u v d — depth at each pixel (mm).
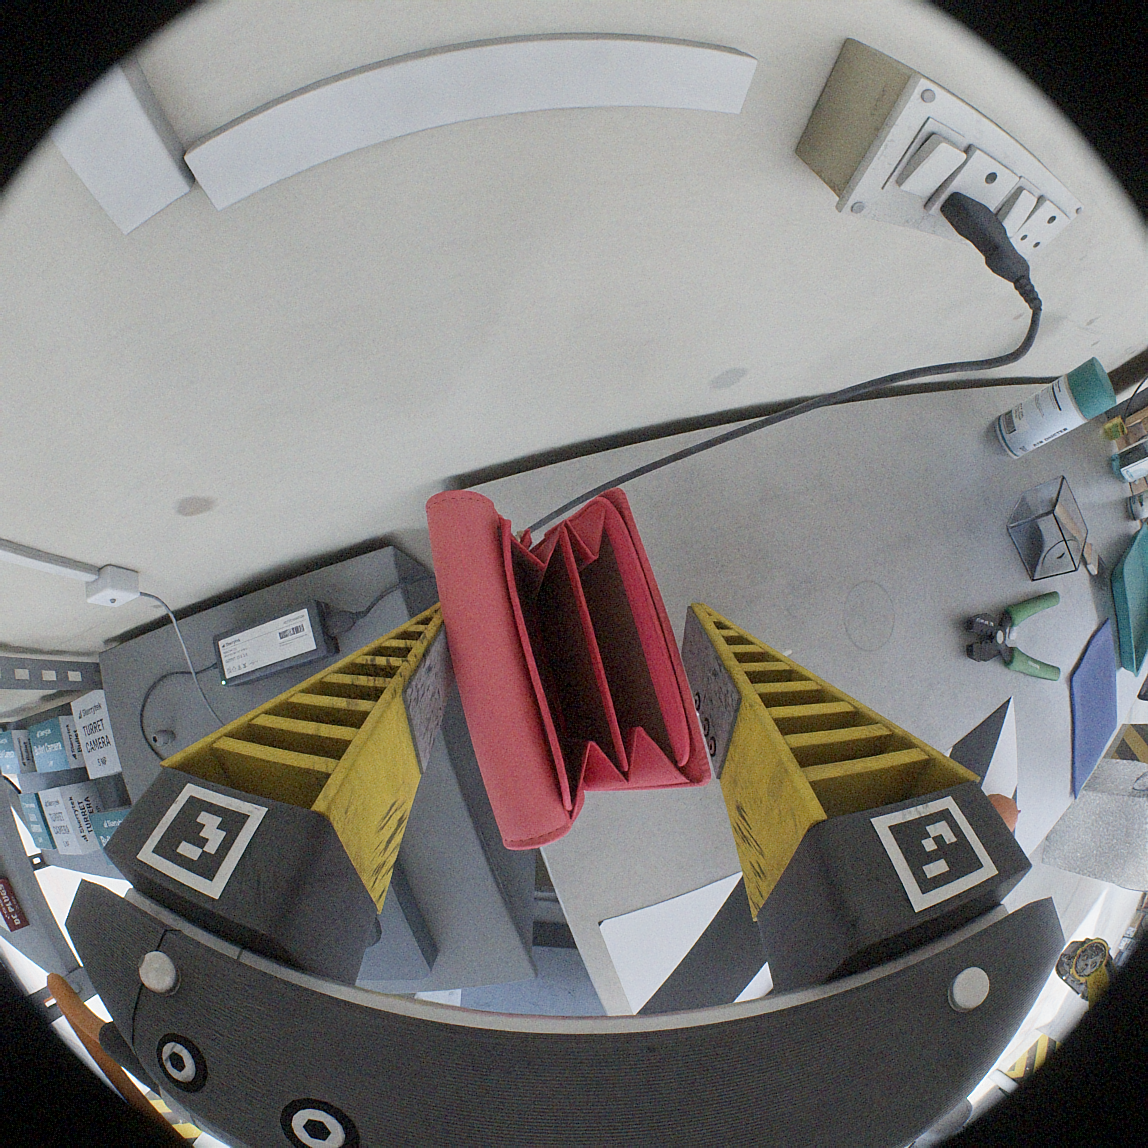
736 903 297
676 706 133
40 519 151
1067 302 198
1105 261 111
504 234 142
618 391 294
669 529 342
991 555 354
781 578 339
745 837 79
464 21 51
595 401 300
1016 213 78
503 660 121
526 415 293
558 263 166
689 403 340
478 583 125
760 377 320
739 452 354
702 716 115
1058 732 326
